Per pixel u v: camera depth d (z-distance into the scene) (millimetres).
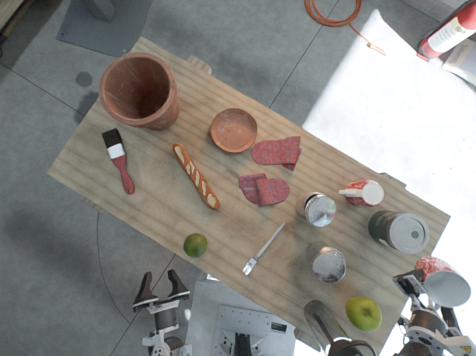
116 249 1496
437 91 1599
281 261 777
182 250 778
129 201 791
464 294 534
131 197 793
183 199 793
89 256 1491
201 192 772
